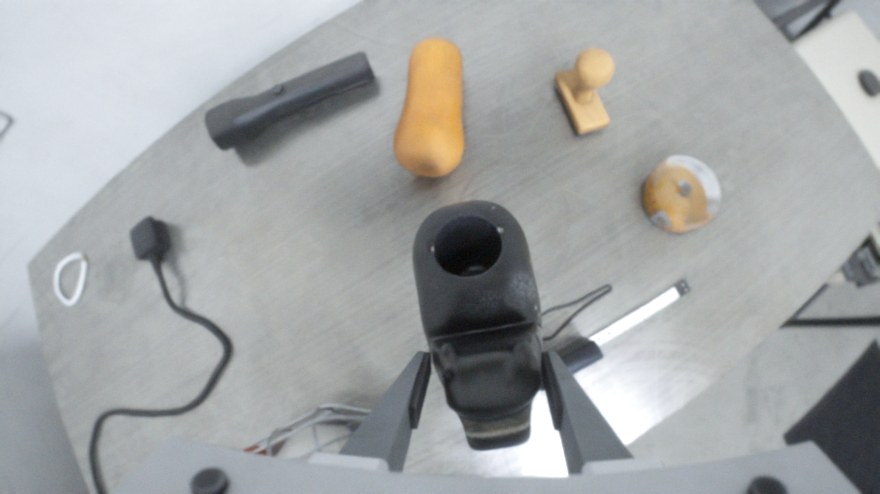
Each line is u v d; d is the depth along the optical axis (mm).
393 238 343
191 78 370
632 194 323
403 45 380
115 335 364
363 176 358
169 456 54
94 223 397
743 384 1001
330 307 339
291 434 268
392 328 329
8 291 423
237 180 376
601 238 320
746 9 343
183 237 373
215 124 339
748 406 984
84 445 345
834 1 666
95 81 295
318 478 53
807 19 876
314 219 356
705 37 342
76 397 358
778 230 298
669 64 341
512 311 134
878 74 562
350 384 324
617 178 328
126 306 368
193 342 350
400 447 91
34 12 201
